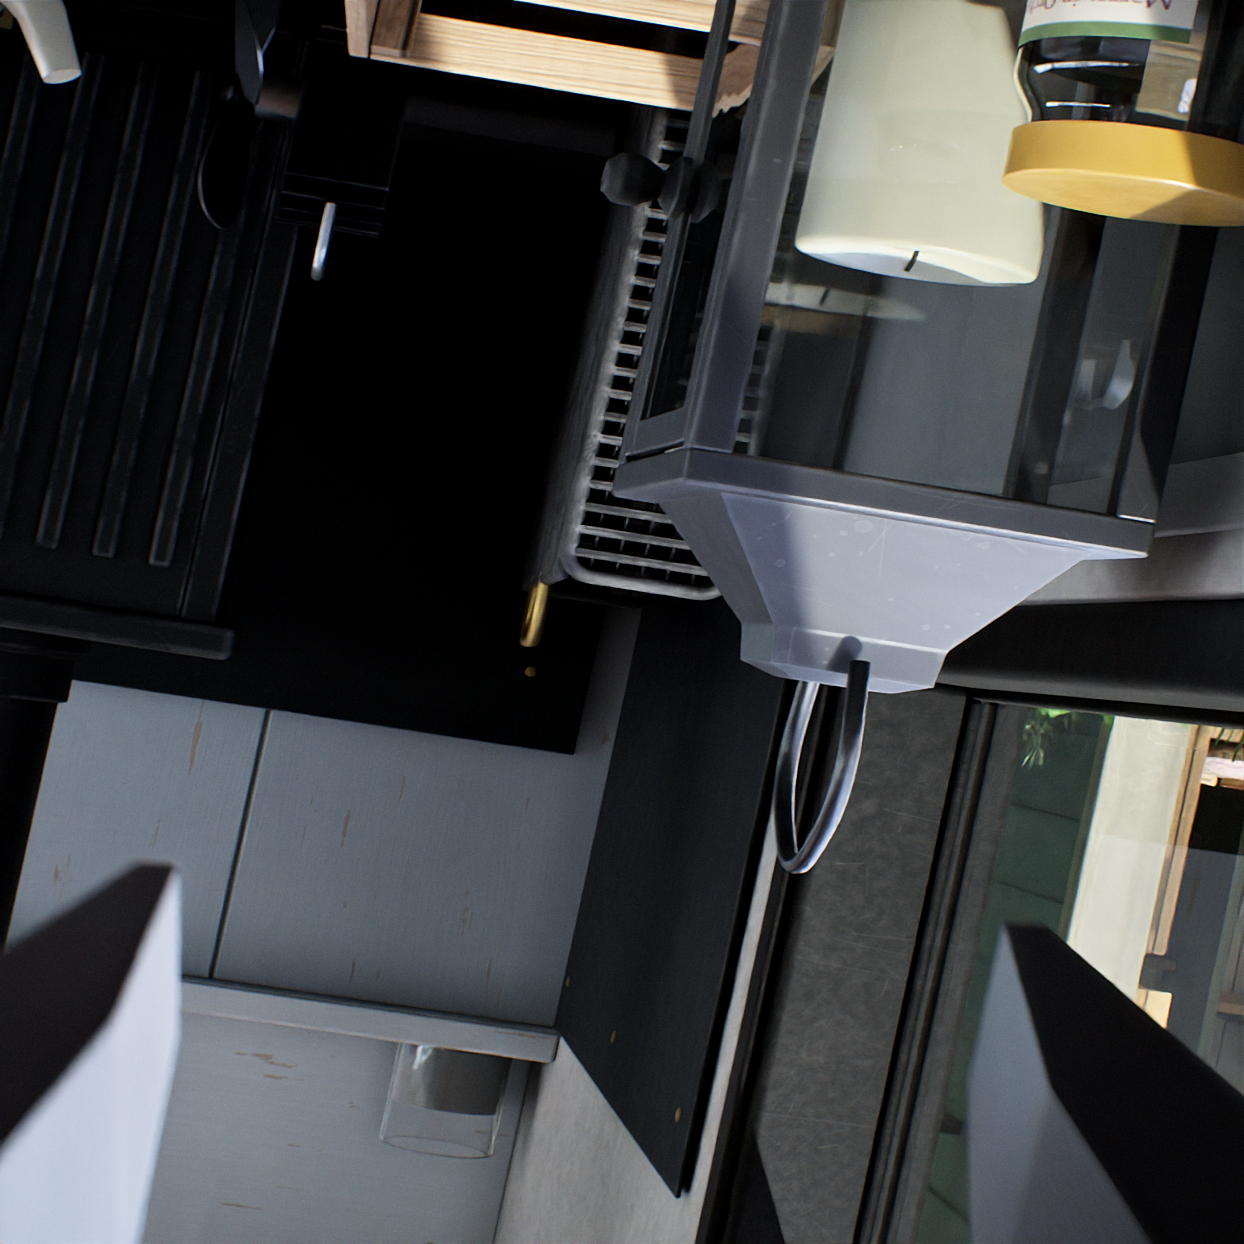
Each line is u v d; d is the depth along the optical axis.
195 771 2.365
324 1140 2.501
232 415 1.832
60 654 1.934
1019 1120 0.121
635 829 2.130
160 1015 0.129
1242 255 1.005
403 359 2.368
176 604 1.828
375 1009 2.354
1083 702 1.344
